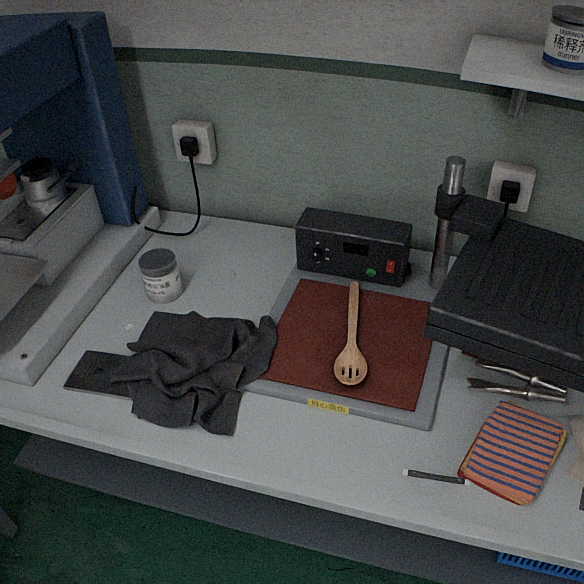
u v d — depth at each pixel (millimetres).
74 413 1037
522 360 901
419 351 1095
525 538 891
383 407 1021
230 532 1790
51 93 961
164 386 1052
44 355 1085
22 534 1774
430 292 1208
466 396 1063
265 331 1098
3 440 1996
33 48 883
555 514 916
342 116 1141
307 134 1193
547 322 892
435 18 946
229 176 1324
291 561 1734
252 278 1265
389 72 1046
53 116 1112
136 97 1216
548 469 949
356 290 1186
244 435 1008
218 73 1131
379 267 1186
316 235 1166
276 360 1079
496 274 962
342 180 1258
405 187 1230
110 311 1203
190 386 1031
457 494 939
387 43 1003
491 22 925
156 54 1125
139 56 1136
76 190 1217
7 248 1120
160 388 1023
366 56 1033
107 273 1226
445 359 1119
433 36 972
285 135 1207
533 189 1149
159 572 1707
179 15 1049
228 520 1588
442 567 1508
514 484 925
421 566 1510
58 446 1734
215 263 1298
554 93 820
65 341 1140
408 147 1157
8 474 1909
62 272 1208
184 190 1387
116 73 1092
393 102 1091
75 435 1007
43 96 944
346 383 1021
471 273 962
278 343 1106
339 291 1198
